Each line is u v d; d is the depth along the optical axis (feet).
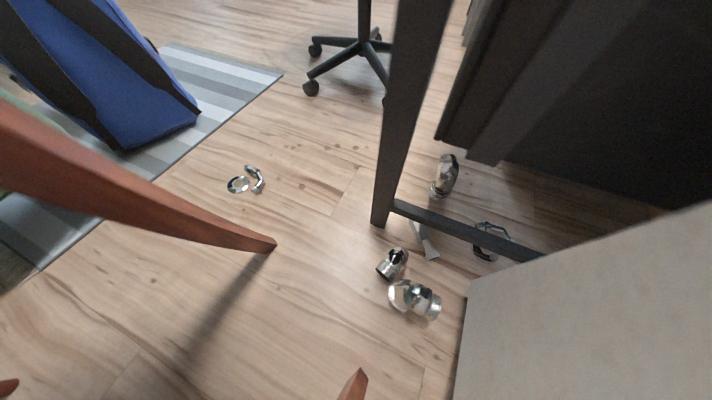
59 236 1.553
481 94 0.682
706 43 0.429
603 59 0.507
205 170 1.935
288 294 1.378
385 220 1.465
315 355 1.206
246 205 1.739
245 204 1.744
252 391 1.120
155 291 1.378
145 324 1.277
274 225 1.645
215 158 2.017
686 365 0.351
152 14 3.971
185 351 1.209
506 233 1.566
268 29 3.667
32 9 1.235
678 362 0.361
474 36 0.603
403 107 0.698
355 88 2.701
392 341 1.247
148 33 3.515
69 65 1.423
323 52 3.227
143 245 1.544
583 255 0.606
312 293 1.383
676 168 0.619
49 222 1.613
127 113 1.758
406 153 0.879
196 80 2.720
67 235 1.558
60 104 1.444
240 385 1.132
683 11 0.411
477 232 1.198
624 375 0.422
